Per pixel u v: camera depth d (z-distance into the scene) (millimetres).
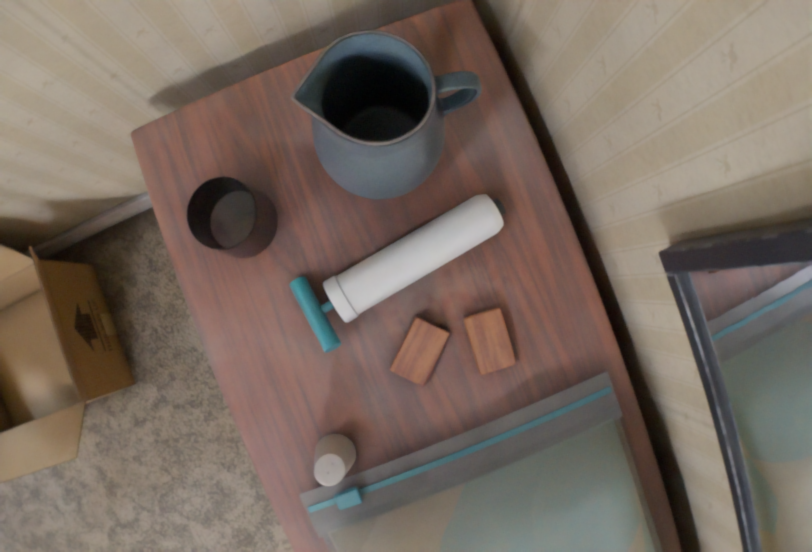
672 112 460
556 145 776
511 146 742
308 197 737
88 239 1247
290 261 734
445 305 734
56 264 1075
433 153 606
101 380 1089
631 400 733
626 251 682
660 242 582
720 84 377
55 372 1231
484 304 735
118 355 1206
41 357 1232
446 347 733
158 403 1237
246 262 733
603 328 736
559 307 736
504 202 739
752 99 347
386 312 733
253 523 1230
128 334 1241
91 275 1215
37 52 537
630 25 464
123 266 1246
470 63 745
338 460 658
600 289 827
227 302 731
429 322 723
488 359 714
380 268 686
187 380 1239
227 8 644
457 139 742
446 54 745
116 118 790
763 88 331
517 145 742
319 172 738
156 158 737
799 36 274
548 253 738
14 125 654
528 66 752
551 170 838
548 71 693
